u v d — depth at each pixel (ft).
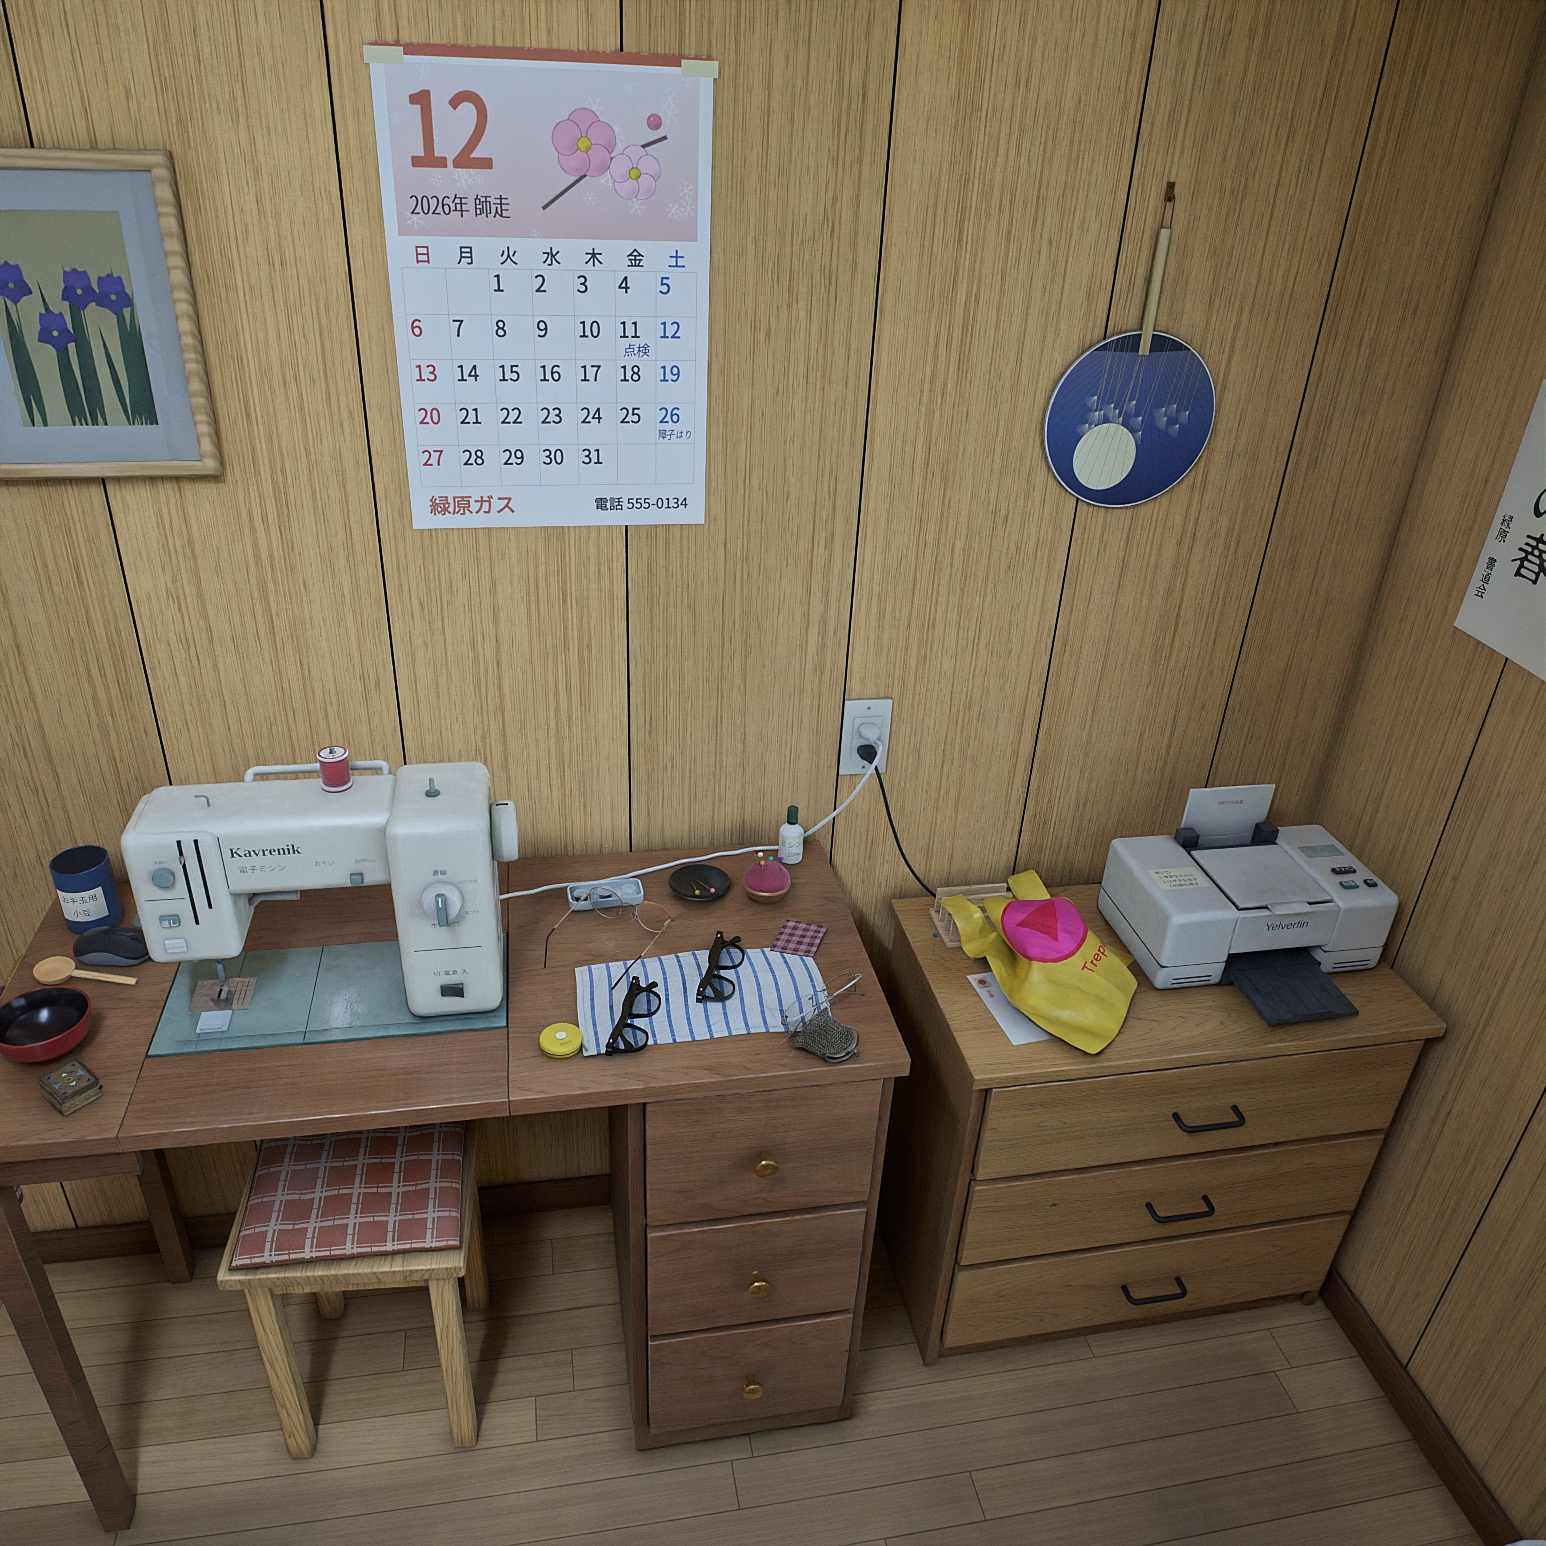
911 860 6.421
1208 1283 6.396
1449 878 5.755
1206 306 5.226
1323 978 5.830
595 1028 4.839
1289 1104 5.776
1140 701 6.190
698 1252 5.120
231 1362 6.208
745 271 4.810
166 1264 6.517
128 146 4.209
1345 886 5.867
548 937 5.199
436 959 4.675
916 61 4.545
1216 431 5.527
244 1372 6.163
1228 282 5.191
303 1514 5.551
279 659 5.241
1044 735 6.183
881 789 5.806
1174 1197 5.966
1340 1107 5.863
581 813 5.905
